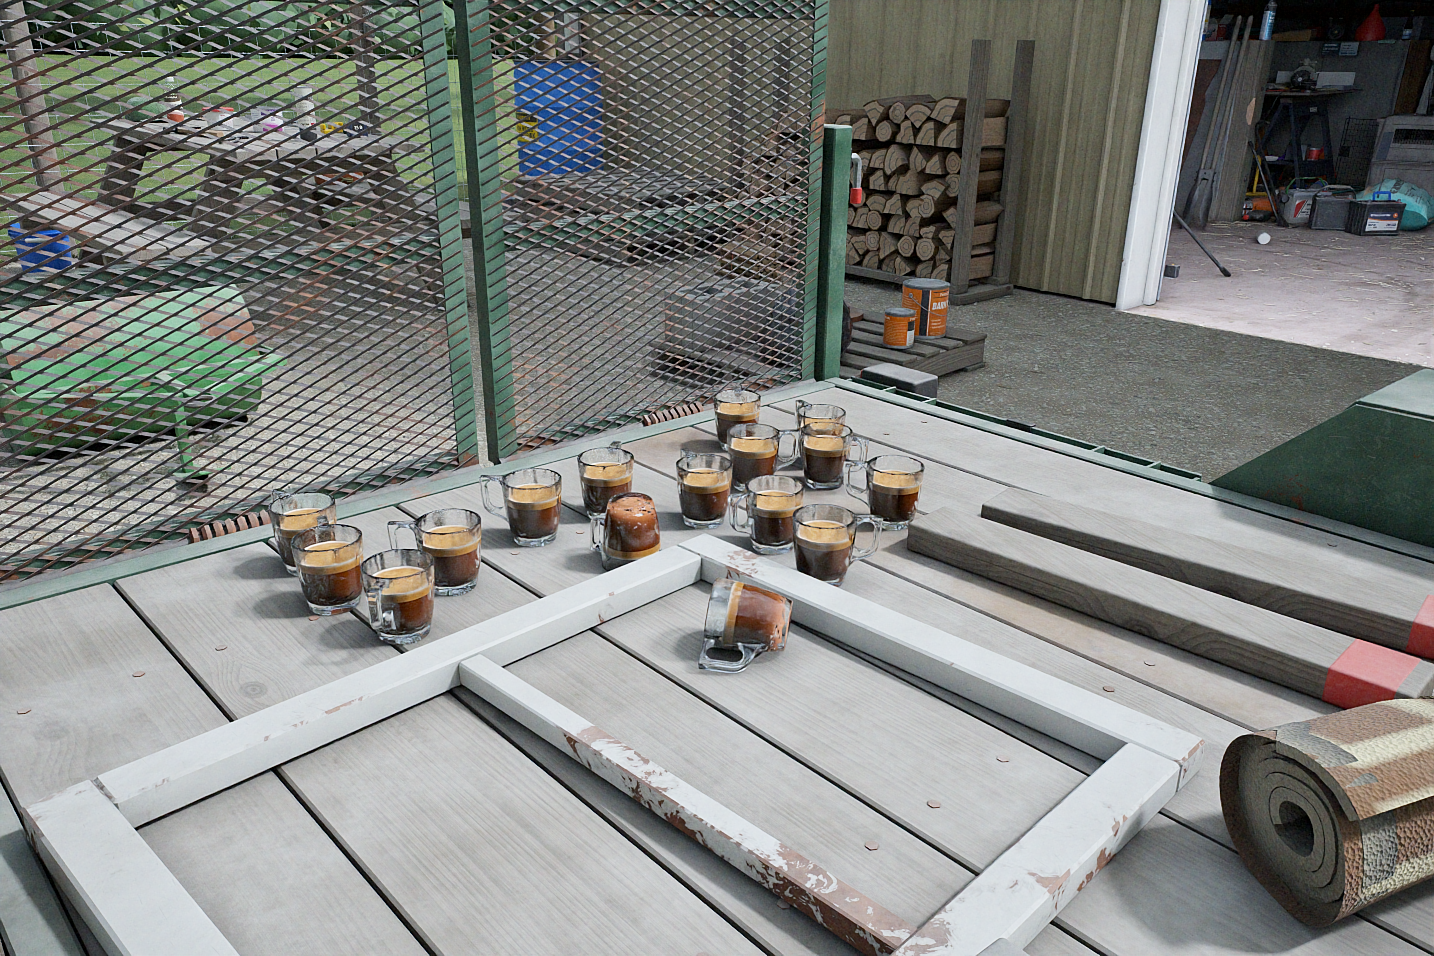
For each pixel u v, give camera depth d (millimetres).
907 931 821
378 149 4345
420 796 1014
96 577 1408
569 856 942
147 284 1400
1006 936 815
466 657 1174
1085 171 5188
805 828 977
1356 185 9305
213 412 3413
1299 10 14590
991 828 979
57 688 1179
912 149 5282
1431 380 1662
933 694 1184
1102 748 1066
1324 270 6125
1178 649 1274
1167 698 1177
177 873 922
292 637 1281
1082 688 1193
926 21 5640
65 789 959
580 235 1801
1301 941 864
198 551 1480
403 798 1012
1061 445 1907
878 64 5903
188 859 937
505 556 1483
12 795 1018
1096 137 5113
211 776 1001
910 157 5297
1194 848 960
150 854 884
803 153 2165
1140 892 909
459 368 1717
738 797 1015
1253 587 1359
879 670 1222
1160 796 992
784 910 885
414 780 1036
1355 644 1207
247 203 5517
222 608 1345
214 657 1239
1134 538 1459
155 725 1117
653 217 1887
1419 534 1547
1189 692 1190
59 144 1296
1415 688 1128
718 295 3915
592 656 1245
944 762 1068
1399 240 7064
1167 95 4916
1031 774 1052
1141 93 4913
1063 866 882
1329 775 830
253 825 977
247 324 3367
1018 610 1357
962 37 5508
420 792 1020
